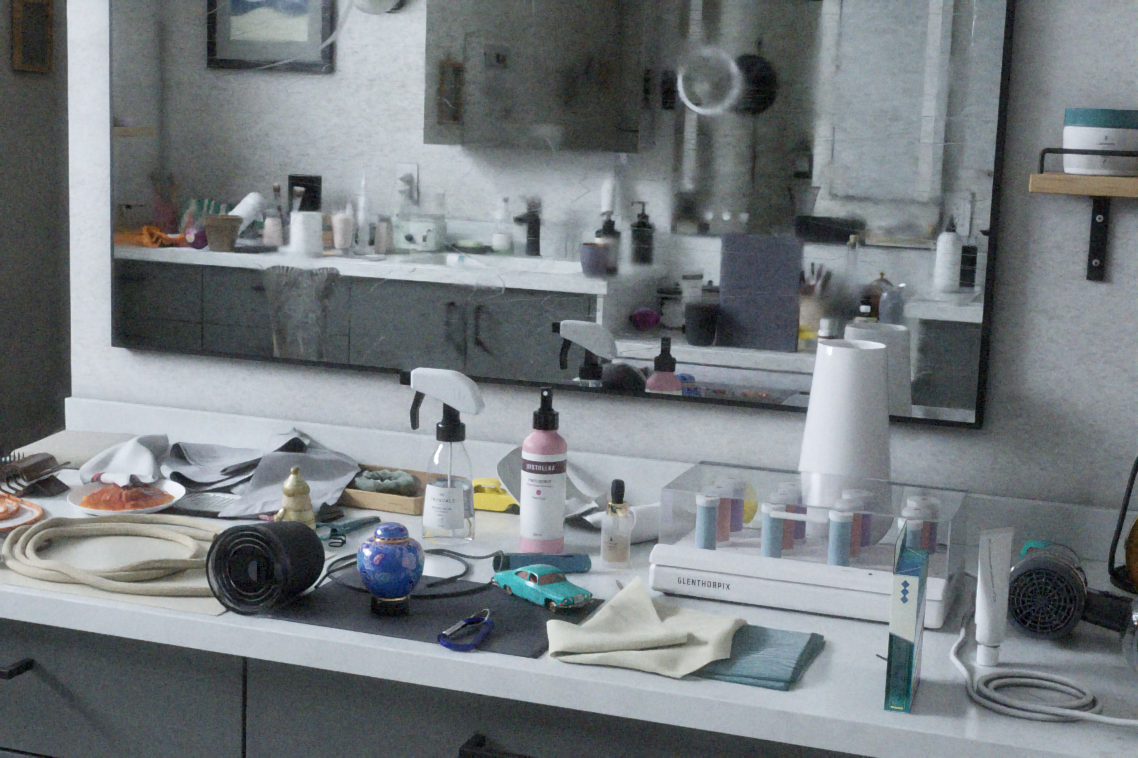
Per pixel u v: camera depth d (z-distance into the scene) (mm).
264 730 1630
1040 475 1965
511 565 1797
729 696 1450
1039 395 1953
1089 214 1907
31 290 4768
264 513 1993
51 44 4721
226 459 2208
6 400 4706
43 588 1684
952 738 1379
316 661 1571
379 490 2078
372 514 2034
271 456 2092
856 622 1674
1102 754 1349
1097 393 1931
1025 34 1903
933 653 1586
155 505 1996
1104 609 1617
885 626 1664
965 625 1657
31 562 1731
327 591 1707
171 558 1738
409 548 1622
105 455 2161
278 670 1615
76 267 2369
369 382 2240
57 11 4770
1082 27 1882
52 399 4903
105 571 1714
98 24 2303
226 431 2306
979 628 1549
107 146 2325
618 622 1611
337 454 2189
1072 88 1894
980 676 1526
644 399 2115
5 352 4684
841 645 1600
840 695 1463
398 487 2085
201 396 2330
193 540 1843
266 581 1623
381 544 1620
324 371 2261
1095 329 1922
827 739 1415
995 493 1985
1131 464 1929
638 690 1466
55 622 1665
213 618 1613
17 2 4572
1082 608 1596
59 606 1660
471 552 1880
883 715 1418
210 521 1974
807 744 1421
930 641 1622
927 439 2003
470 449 2187
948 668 1545
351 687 1591
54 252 4852
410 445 2215
